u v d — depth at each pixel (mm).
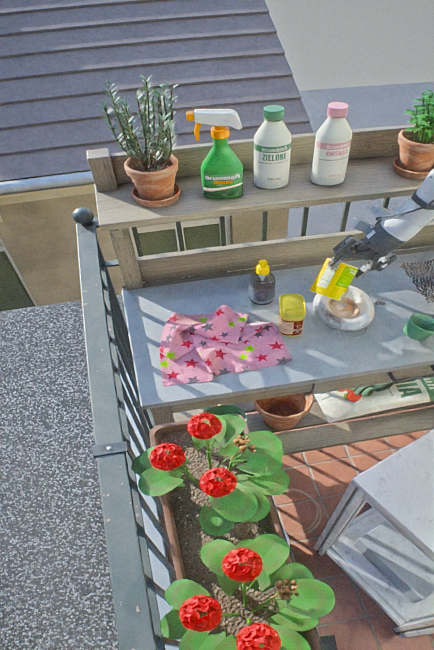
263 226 1462
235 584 817
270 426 1768
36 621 1549
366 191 1143
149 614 699
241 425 920
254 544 768
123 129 979
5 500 1831
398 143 1223
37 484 1874
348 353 1286
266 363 1267
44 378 2216
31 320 2456
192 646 683
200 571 876
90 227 1325
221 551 759
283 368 1259
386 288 1445
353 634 1548
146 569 898
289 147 1076
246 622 819
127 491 828
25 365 2267
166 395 1211
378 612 1590
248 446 821
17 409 2108
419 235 1521
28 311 2498
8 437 2017
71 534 1743
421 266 1507
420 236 1525
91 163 1097
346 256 1184
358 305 1369
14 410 2105
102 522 1772
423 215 1074
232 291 1449
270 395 1312
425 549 1004
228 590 811
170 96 970
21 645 1501
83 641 1509
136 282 1444
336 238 1469
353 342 1311
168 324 1328
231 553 707
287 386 1240
